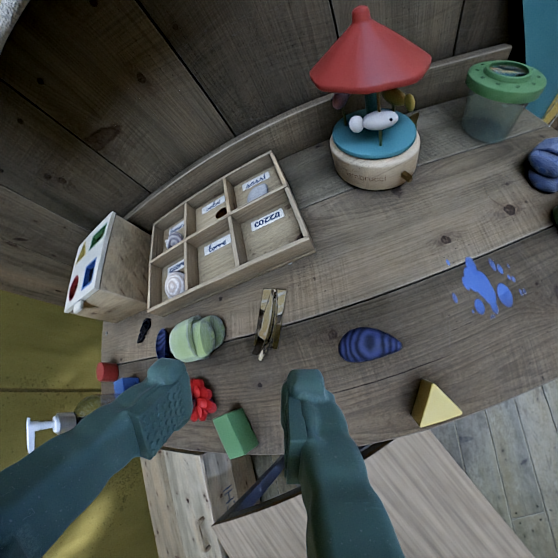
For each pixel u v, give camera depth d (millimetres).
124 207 359
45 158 212
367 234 228
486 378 132
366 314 202
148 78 180
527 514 316
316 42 177
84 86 158
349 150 204
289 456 52
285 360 222
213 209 344
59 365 594
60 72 134
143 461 653
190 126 259
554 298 116
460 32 146
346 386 188
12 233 296
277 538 263
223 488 594
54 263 429
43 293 539
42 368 528
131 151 264
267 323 233
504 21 122
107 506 489
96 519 431
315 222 261
